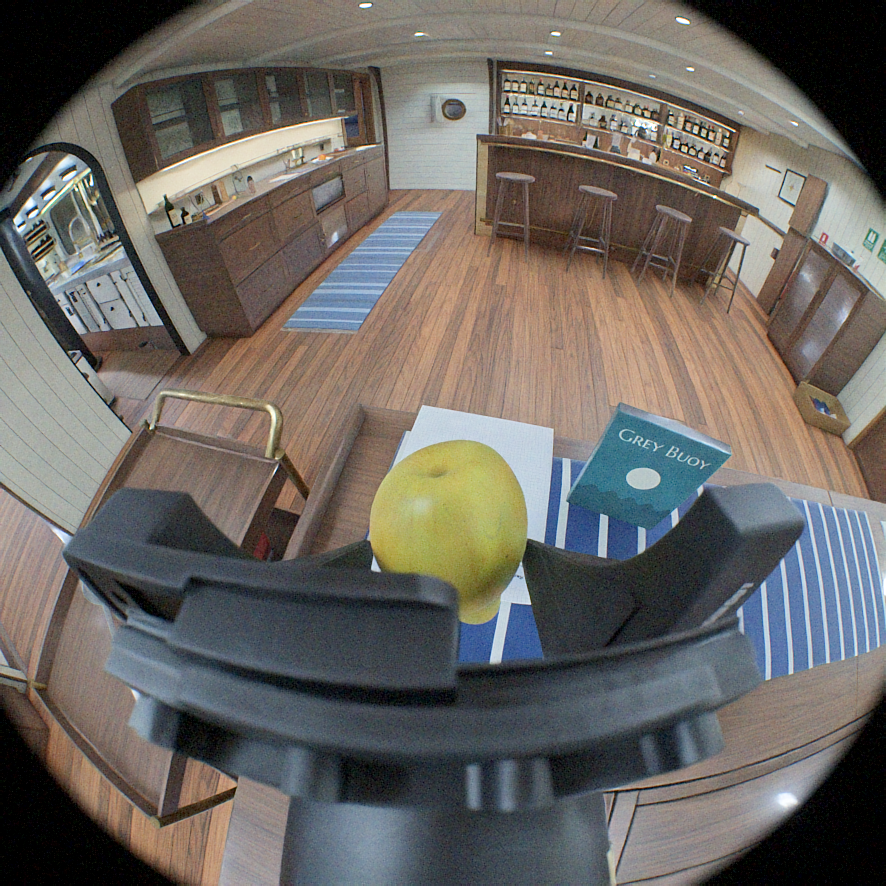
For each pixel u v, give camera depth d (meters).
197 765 0.735
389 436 0.526
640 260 2.791
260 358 2.042
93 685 0.303
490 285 2.466
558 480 0.471
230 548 0.052
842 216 1.117
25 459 0.928
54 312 1.583
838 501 0.404
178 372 2.040
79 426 1.295
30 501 0.963
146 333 2.104
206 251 1.587
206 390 1.898
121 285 1.653
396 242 3.043
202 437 0.583
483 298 2.347
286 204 2.011
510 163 2.420
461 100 3.282
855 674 0.202
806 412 1.624
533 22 1.000
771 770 0.176
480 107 3.336
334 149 2.838
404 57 2.276
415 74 2.961
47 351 0.985
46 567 1.125
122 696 0.308
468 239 3.062
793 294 1.773
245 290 1.926
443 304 2.303
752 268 2.767
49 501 1.098
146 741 0.273
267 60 1.361
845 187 0.929
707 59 0.768
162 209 1.439
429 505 0.116
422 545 0.115
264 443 1.633
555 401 1.746
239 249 1.744
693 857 0.131
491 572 0.118
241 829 0.192
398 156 4.183
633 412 0.295
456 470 0.124
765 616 0.318
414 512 0.117
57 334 1.281
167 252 1.593
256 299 2.062
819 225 1.463
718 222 2.164
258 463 0.577
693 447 0.282
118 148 0.889
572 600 0.089
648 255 2.360
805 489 0.431
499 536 0.116
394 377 1.872
